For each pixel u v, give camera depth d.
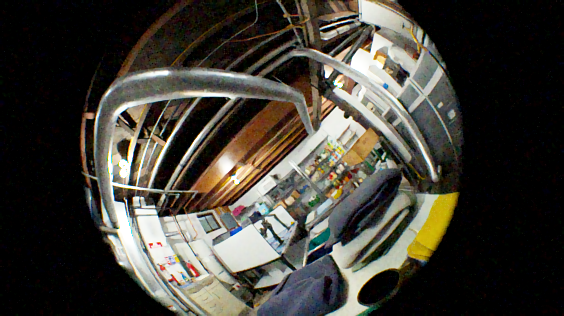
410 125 0.530
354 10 0.699
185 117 0.853
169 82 0.347
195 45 0.506
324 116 3.708
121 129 0.435
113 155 0.449
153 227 0.906
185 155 1.221
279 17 0.750
